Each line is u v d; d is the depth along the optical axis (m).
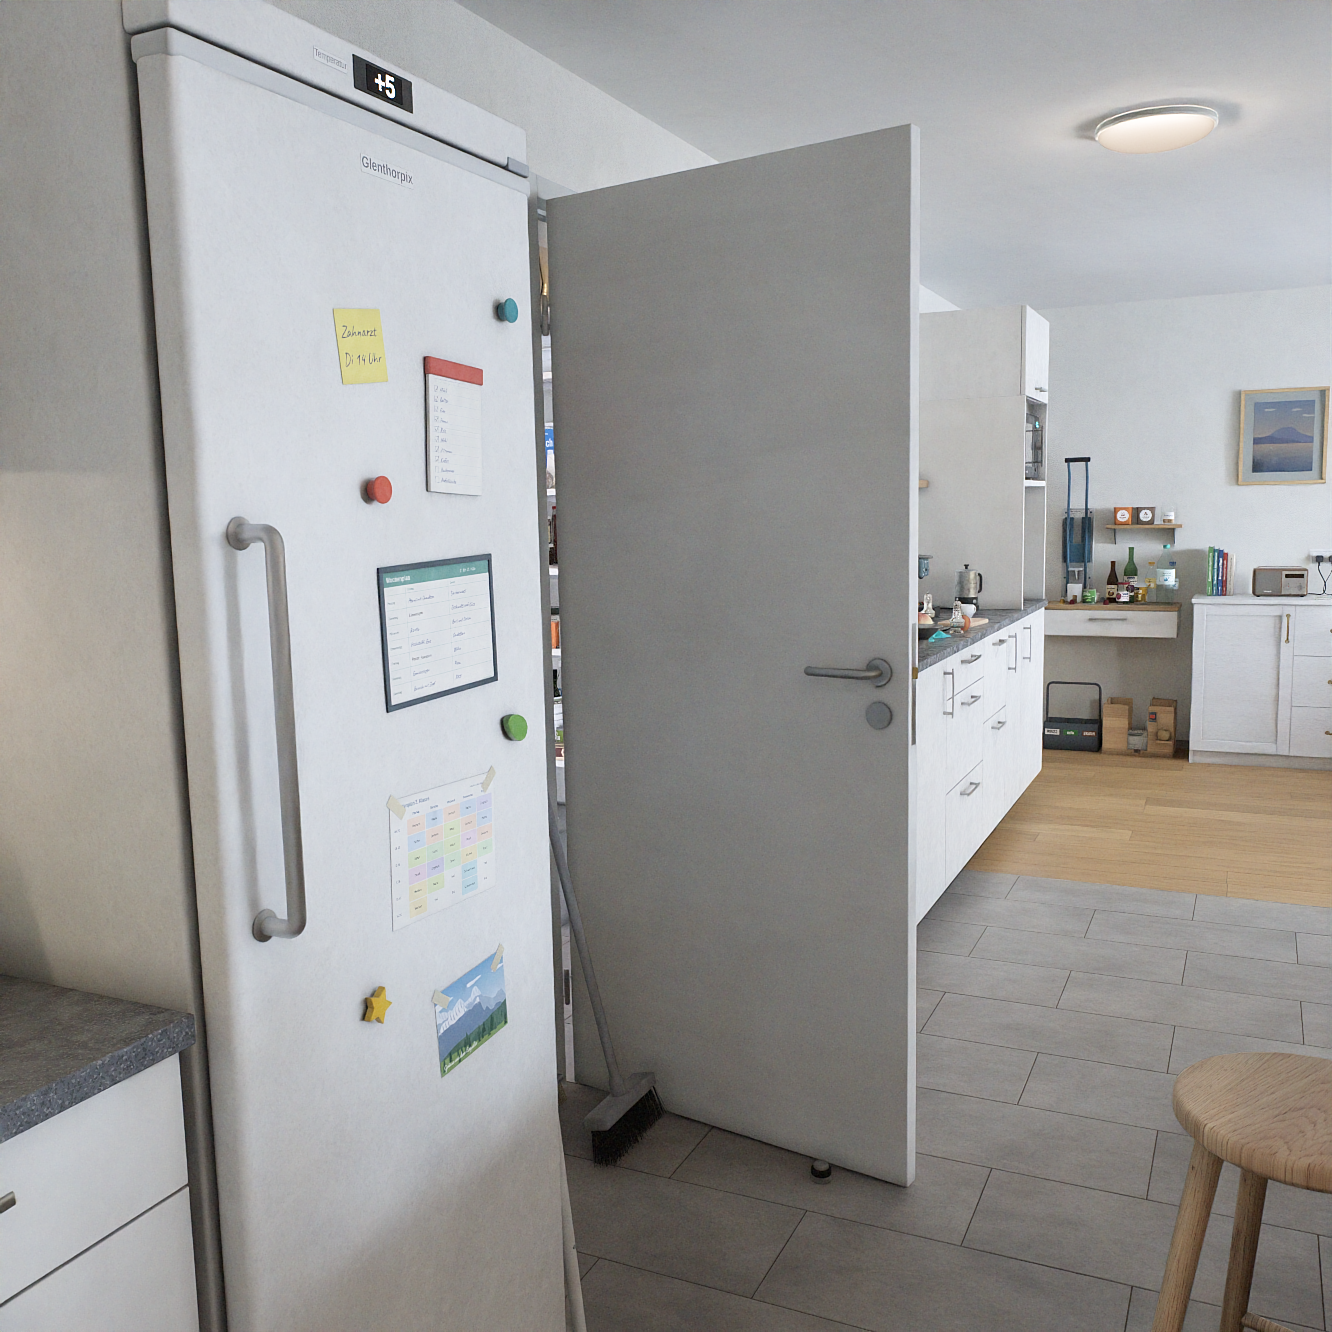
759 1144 2.712
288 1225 1.265
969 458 5.275
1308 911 4.138
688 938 2.758
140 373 1.138
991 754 4.756
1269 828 5.170
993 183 4.098
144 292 1.132
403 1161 1.436
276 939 1.235
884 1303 2.165
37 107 1.151
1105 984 3.558
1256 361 6.451
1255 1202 1.650
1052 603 6.847
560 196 2.724
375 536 1.351
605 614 2.786
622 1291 2.214
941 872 4.052
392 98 1.347
